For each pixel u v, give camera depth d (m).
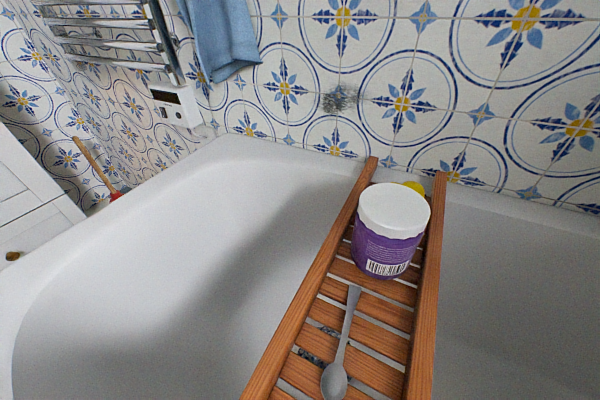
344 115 0.552
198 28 0.548
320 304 0.316
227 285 0.717
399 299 0.319
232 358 0.640
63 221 0.960
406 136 0.517
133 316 0.500
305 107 0.585
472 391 0.584
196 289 0.636
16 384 0.277
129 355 0.477
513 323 0.580
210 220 0.648
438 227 0.389
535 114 0.399
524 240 0.464
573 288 0.473
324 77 0.520
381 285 0.335
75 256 0.406
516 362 0.612
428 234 0.380
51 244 0.420
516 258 0.491
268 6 0.485
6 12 0.896
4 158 0.770
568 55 0.344
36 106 1.031
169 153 1.003
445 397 0.577
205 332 0.647
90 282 0.423
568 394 0.568
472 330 0.640
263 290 0.778
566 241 0.431
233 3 0.472
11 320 0.323
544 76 0.367
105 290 0.446
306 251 0.773
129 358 0.475
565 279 0.470
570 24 0.326
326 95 0.543
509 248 0.486
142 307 0.517
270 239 0.775
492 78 0.396
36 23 0.878
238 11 0.479
